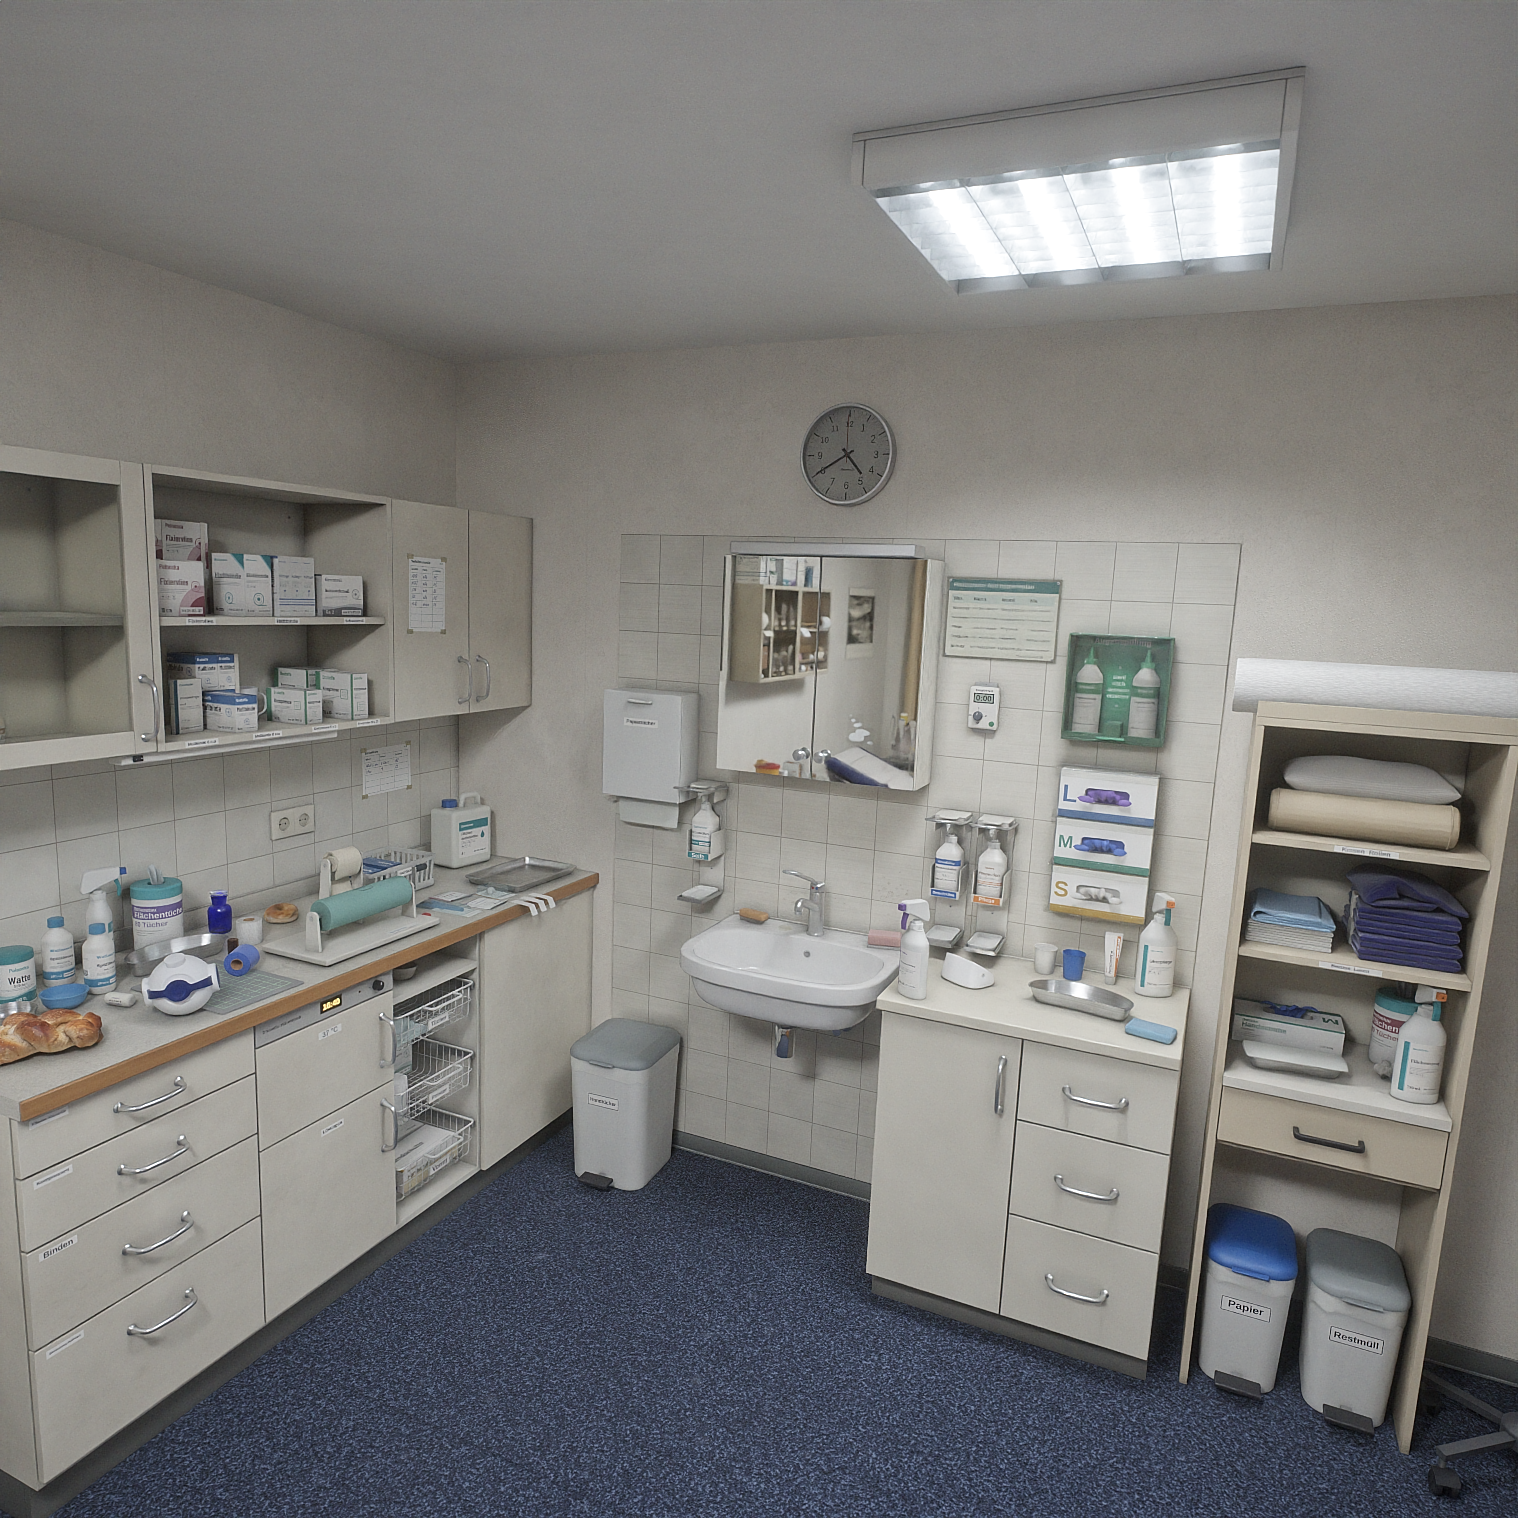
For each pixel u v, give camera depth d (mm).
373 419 3188
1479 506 2375
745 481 3110
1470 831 2333
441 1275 2808
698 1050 3424
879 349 2895
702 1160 3434
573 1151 3456
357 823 3287
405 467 3328
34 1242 1911
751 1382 2471
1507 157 1638
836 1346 2602
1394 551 2454
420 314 2868
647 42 1402
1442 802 2240
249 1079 2311
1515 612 2373
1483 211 1855
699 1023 3409
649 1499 2141
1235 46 1352
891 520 2942
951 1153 2587
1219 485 2589
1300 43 1339
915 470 2896
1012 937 2942
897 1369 2533
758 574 2936
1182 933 2751
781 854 3208
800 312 2690
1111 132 1497
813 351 2973
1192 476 2611
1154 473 2646
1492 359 2331
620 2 1310
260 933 2693
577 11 1334
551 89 1545
